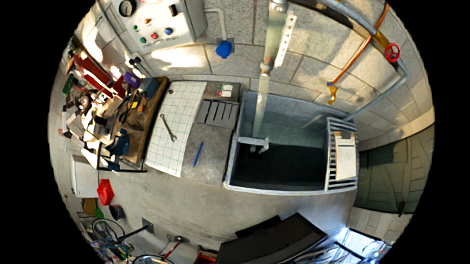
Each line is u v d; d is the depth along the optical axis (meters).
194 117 0.618
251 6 0.246
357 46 0.236
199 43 0.426
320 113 0.780
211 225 1.102
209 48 0.458
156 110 0.661
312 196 1.185
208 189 1.256
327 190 0.508
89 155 0.493
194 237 1.023
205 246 0.978
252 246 0.719
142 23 0.174
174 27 0.225
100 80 0.349
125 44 0.334
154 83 0.592
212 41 0.415
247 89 0.747
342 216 1.011
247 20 0.305
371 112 0.575
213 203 1.201
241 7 0.254
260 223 1.093
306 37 0.316
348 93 0.518
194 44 0.434
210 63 0.556
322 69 0.440
